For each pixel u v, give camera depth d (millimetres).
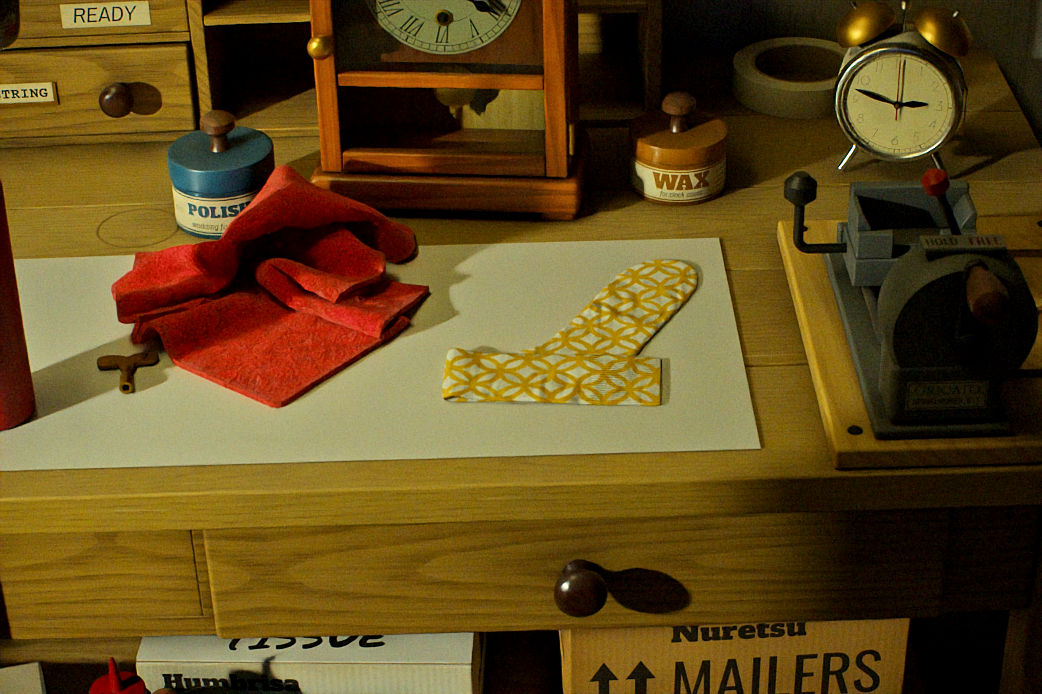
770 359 1404
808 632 1823
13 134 1680
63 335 1440
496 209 1562
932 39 1550
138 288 1449
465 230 1560
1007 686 1466
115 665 1707
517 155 1546
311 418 1348
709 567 1350
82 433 1337
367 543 1331
